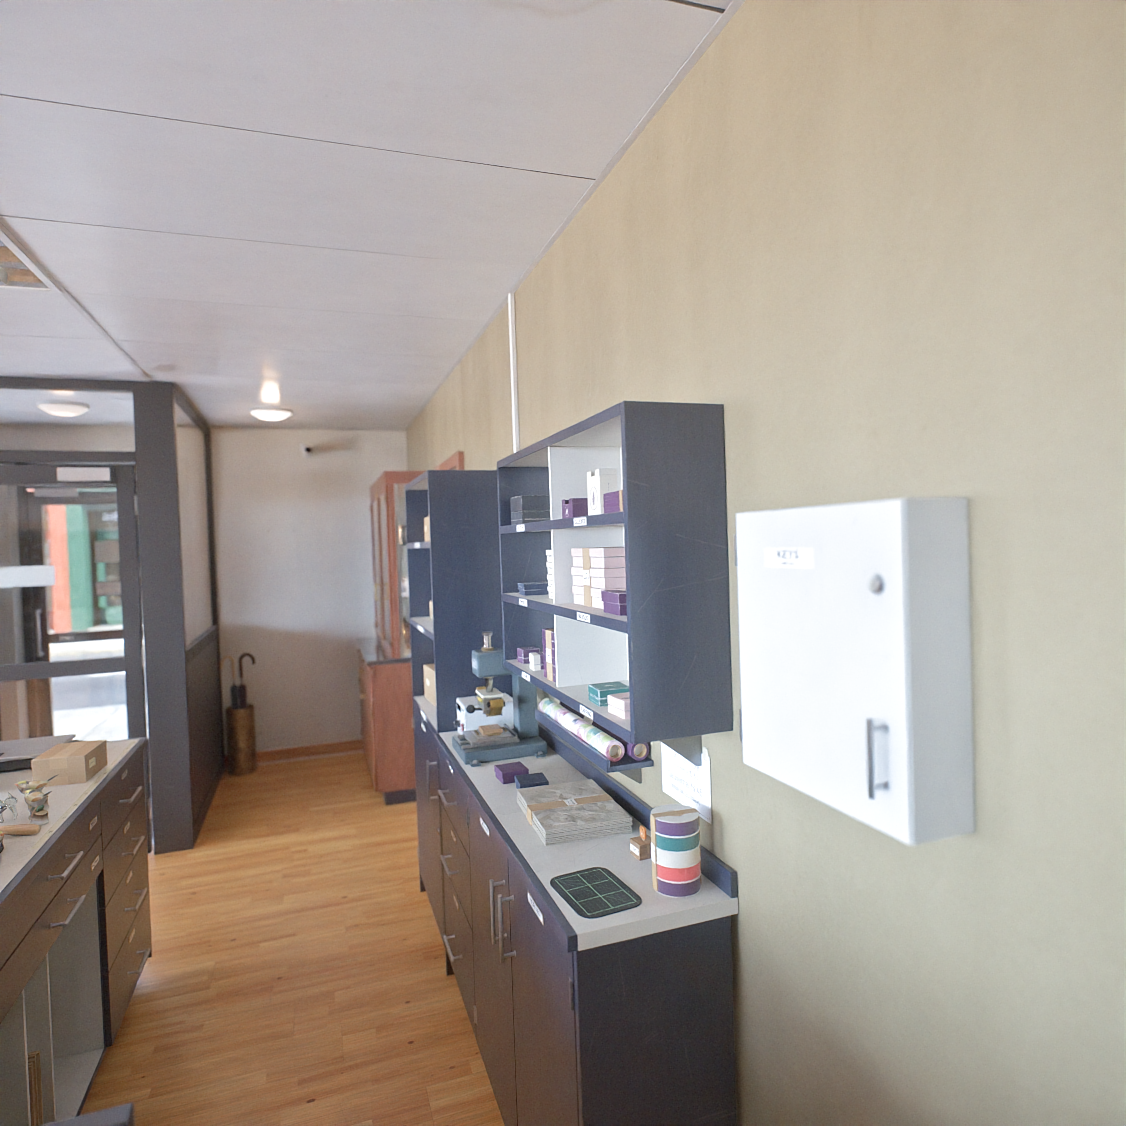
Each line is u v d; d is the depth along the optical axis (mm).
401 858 3639
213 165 1691
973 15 816
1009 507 798
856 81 989
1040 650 770
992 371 811
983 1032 856
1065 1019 760
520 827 1721
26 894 1595
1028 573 780
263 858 3695
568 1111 1321
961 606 845
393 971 2673
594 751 1707
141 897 2443
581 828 1633
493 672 2308
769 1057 1278
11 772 2307
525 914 1554
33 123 1506
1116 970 709
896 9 919
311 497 5435
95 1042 2145
